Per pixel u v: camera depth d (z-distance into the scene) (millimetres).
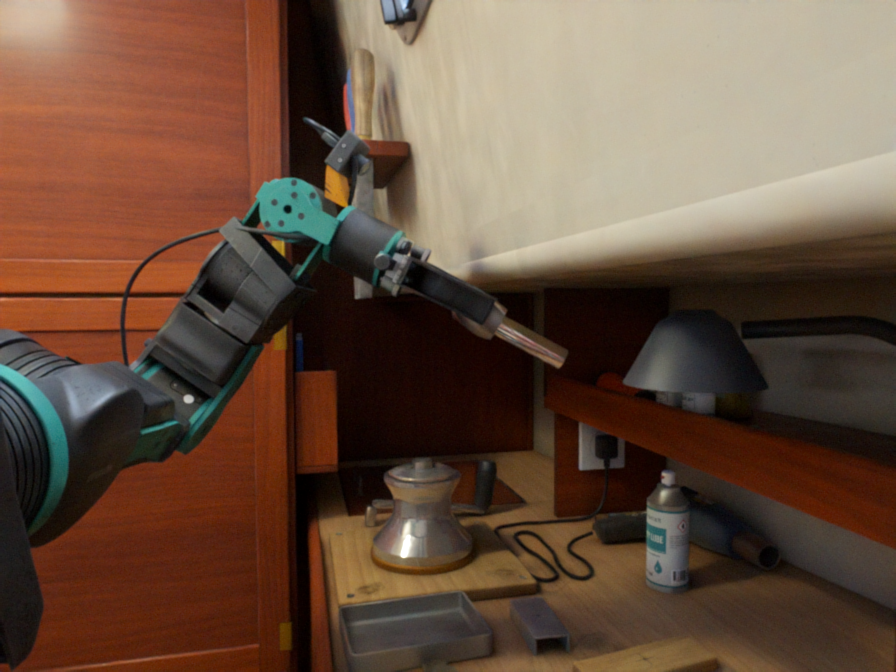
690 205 287
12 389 320
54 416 331
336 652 689
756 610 780
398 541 864
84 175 957
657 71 290
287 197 564
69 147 950
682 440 717
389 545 867
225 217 1005
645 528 991
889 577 788
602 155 352
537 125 425
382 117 934
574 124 376
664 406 757
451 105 599
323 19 1314
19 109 933
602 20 324
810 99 214
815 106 213
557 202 421
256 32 997
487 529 1014
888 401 785
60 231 953
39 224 946
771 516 955
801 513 906
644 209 324
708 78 259
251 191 1007
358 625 741
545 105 407
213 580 1028
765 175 240
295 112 1492
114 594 995
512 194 497
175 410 565
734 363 384
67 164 951
